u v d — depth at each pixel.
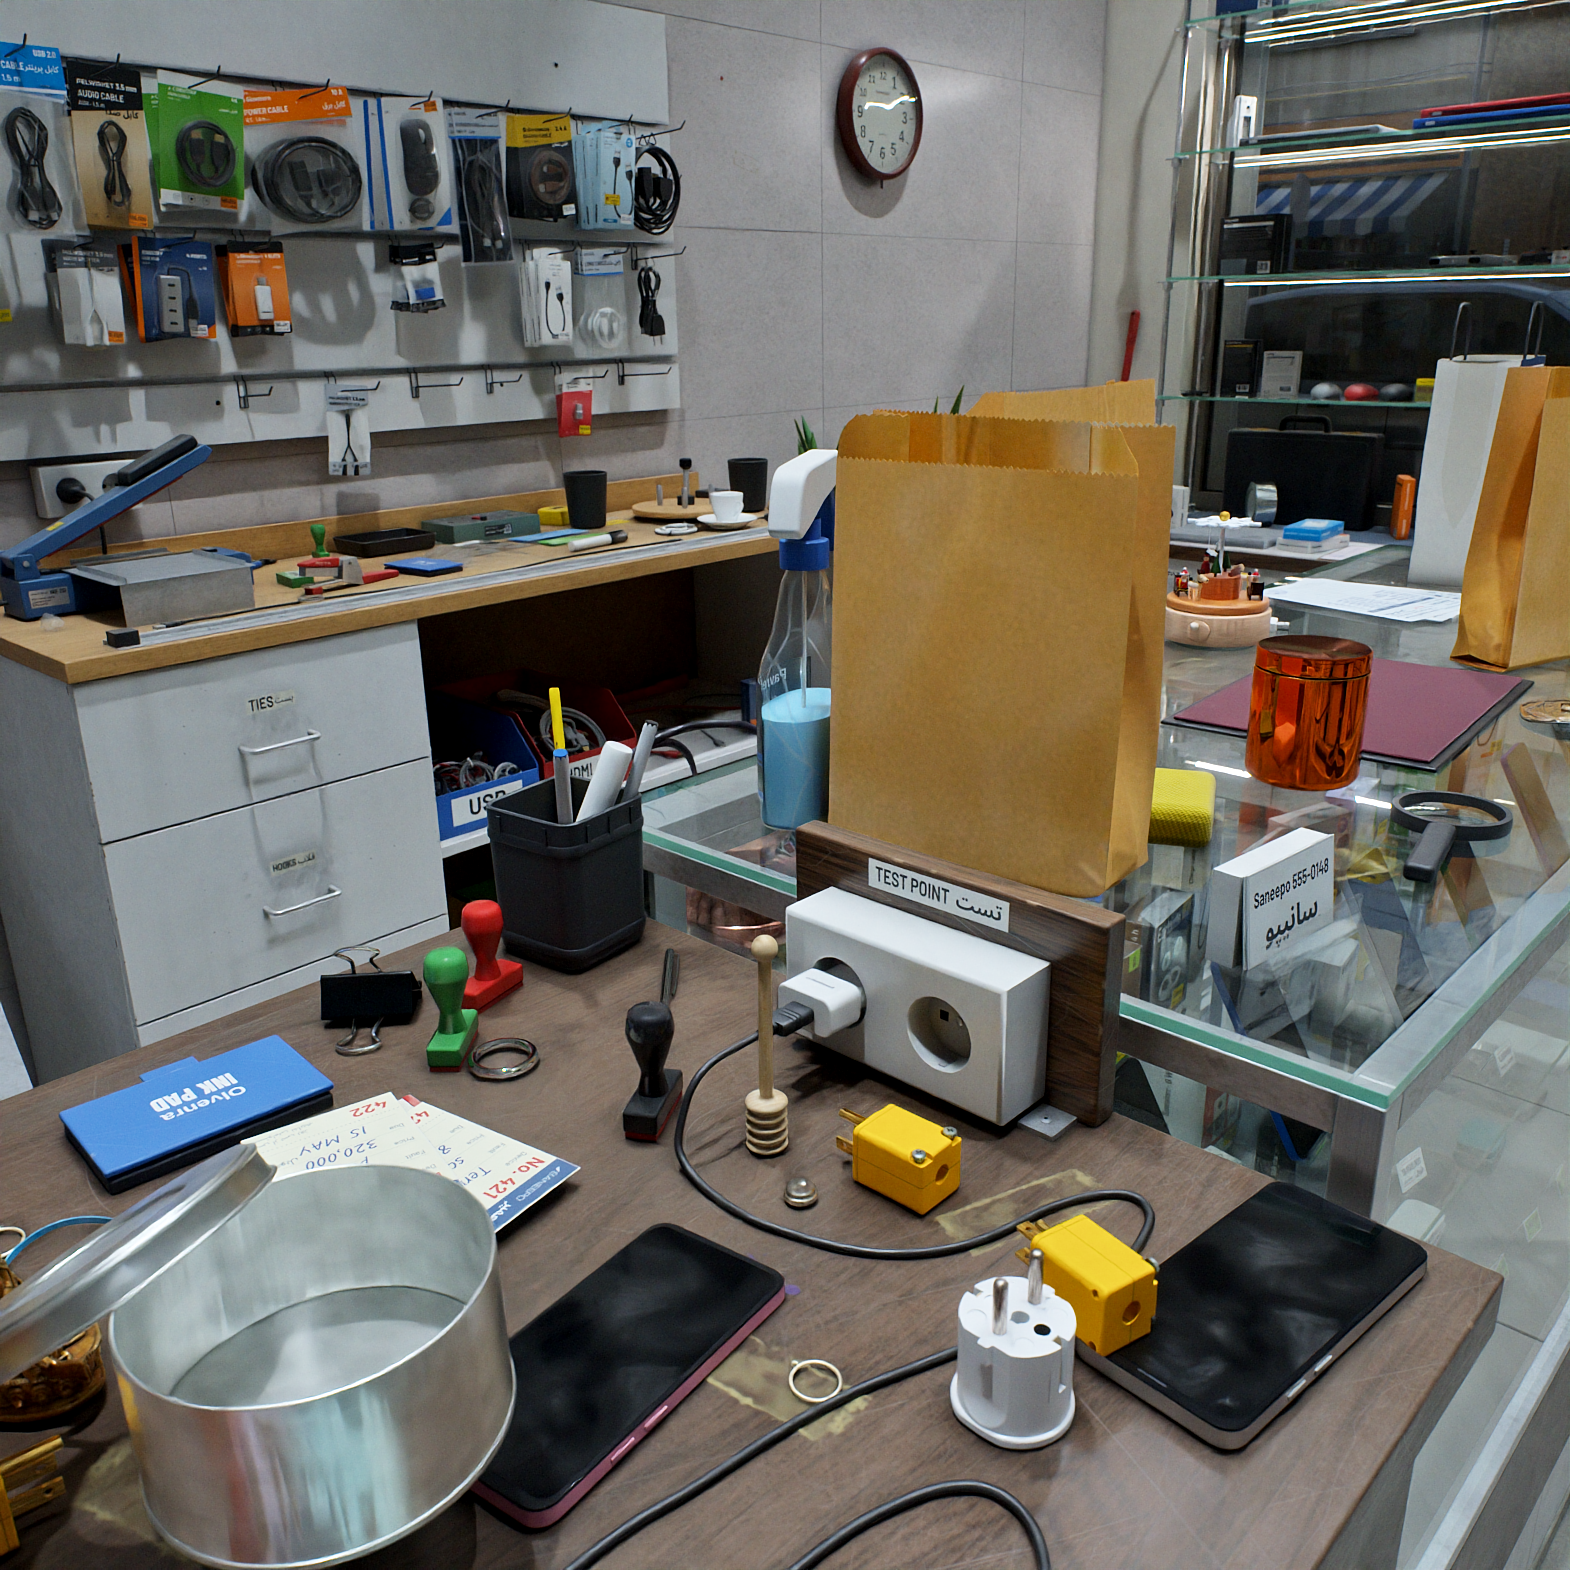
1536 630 1.286
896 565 0.826
